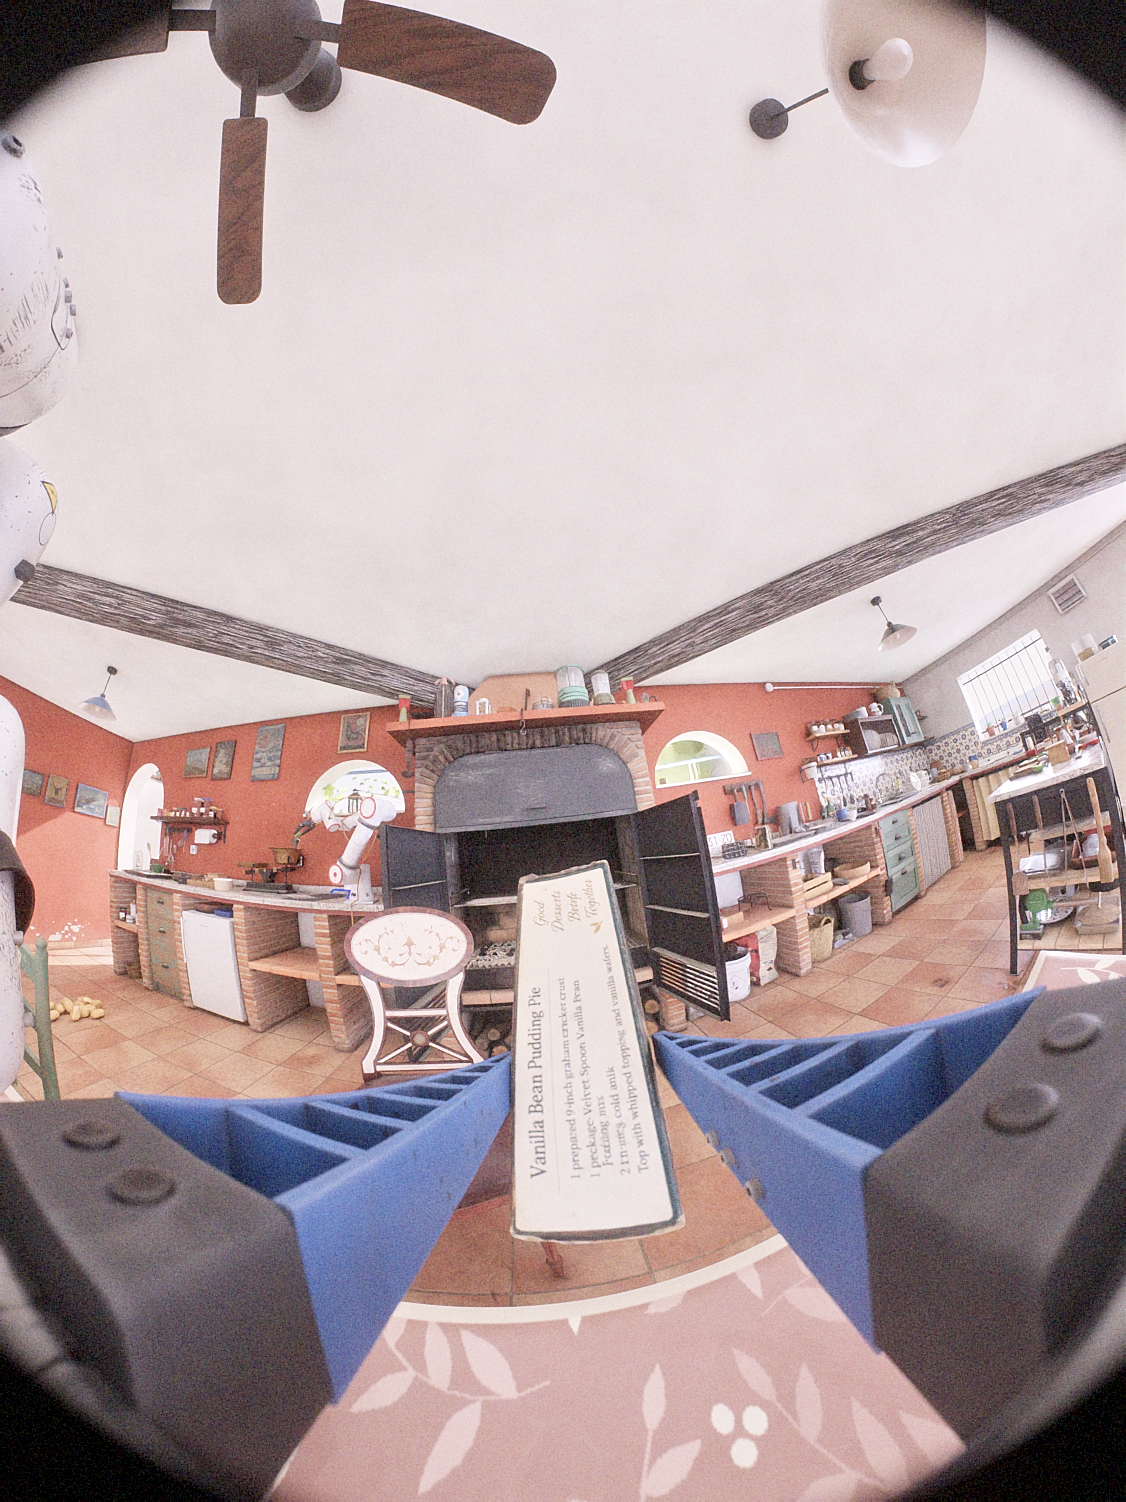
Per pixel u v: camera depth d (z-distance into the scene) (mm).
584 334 533
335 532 1029
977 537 836
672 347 564
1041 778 547
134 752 1911
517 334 517
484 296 390
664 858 1452
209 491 607
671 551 1434
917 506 956
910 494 905
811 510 1143
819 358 486
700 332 503
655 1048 66
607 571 1537
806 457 886
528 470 986
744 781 2597
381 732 2410
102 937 993
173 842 1757
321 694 2144
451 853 1875
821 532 1264
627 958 80
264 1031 1068
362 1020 1379
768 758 2679
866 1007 943
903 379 422
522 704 2196
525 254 288
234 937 1268
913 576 1469
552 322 491
